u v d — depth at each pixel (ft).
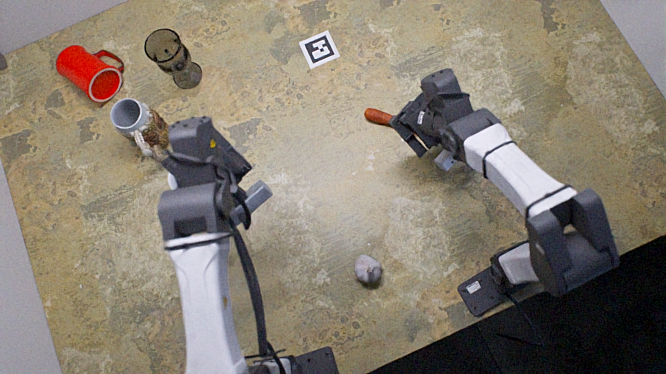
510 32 3.753
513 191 2.215
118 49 3.975
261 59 3.860
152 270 3.552
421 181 3.549
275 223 3.561
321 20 3.896
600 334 5.757
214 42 3.924
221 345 1.878
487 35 3.762
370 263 3.301
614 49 3.661
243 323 3.421
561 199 2.039
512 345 5.802
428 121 2.913
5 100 3.949
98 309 3.519
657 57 3.447
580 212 2.019
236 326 3.420
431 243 3.446
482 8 3.815
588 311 5.823
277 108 3.758
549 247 1.996
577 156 3.505
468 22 3.798
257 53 3.874
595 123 3.548
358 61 3.794
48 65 3.990
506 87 3.659
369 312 3.374
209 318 1.882
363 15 3.878
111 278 3.561
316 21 3.897
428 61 3.751
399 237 3.472
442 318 3.330
